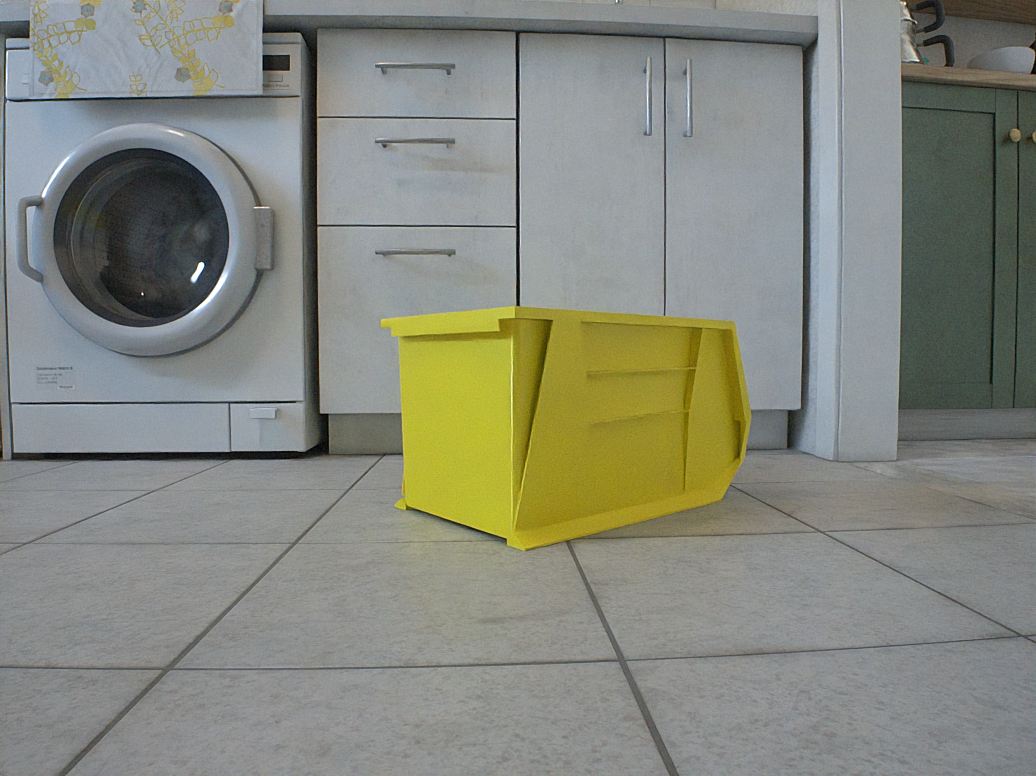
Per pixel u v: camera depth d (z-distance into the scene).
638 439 0.826
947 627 0.475
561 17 1.256
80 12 1.189
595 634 0.477
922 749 0.324
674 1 1.884
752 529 0.768
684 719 0.360
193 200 1.662
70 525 0.780
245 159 1.263
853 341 1.251
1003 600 0.525
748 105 1.337
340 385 1.315
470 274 1.320
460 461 0.774
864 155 1.232
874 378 1.258
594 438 0.773
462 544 0.713
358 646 0.456
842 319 1.248
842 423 1.259
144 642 0.454
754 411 1.441
